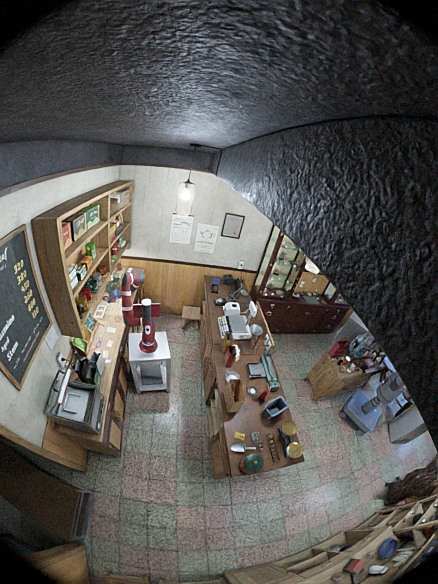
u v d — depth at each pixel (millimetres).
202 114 412
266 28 58
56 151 813
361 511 1153
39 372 979
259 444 1374
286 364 3309
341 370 2407
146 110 387
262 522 1216
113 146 1692
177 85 217
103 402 1313
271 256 2892
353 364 2480
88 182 1447
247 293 3133
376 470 1674
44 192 863
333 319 3869
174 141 1285
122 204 2110
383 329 160
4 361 616
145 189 2382
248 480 1679
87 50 66
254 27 60
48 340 1144
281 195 405
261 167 531
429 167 93
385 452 1915
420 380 106
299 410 2594
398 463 1684
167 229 2781
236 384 1706
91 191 1489
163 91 246
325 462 1897
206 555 806
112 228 1964
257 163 567
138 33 63
